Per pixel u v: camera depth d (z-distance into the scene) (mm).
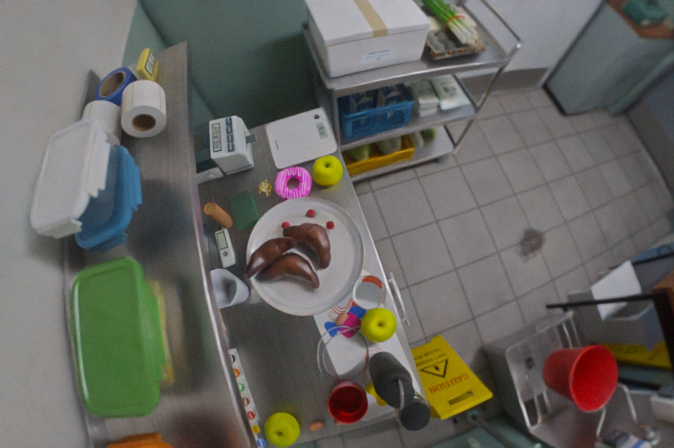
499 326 1455
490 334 1444
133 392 244
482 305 1494
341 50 806
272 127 837
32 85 303
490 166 1750
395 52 873
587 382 949
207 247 744
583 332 1122
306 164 815
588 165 1754
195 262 361
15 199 262
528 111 1893
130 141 426
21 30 271
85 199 247
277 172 810
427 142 1632
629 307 1299
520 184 1710
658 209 1639
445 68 902
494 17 1216
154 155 415
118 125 399
